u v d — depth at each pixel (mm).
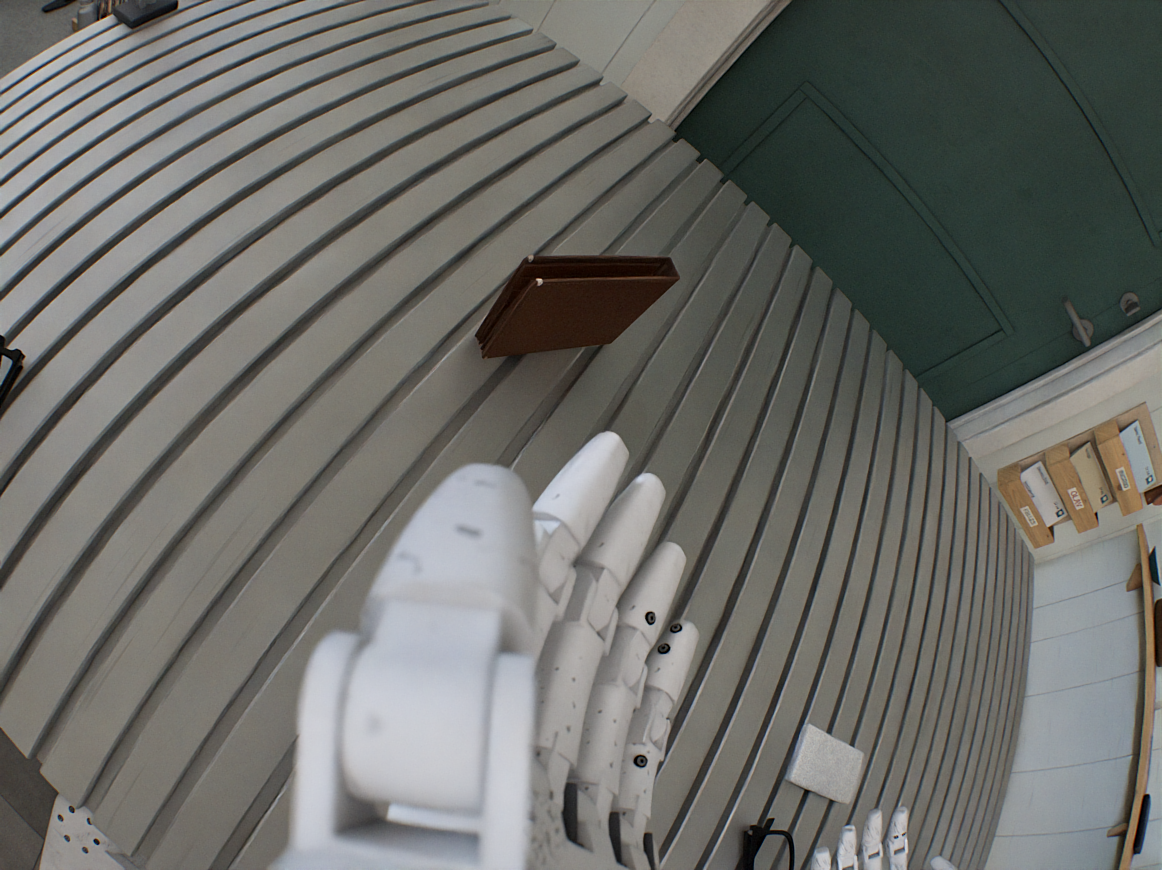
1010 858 649
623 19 759
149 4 301
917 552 543
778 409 488
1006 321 857
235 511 255
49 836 285
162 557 229
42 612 177
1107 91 445
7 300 203
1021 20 464
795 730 382
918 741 438
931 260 875
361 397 313
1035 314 811
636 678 130
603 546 130
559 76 538
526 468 348
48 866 258
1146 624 648
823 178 879
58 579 187
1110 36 371
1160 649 596
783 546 431
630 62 819
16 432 193
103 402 230
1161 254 548
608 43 806
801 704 383
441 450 339
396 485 307
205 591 232
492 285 387
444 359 348
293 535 267
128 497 228
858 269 975
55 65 244
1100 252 642
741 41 725
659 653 145
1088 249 657
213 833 182
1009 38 503
